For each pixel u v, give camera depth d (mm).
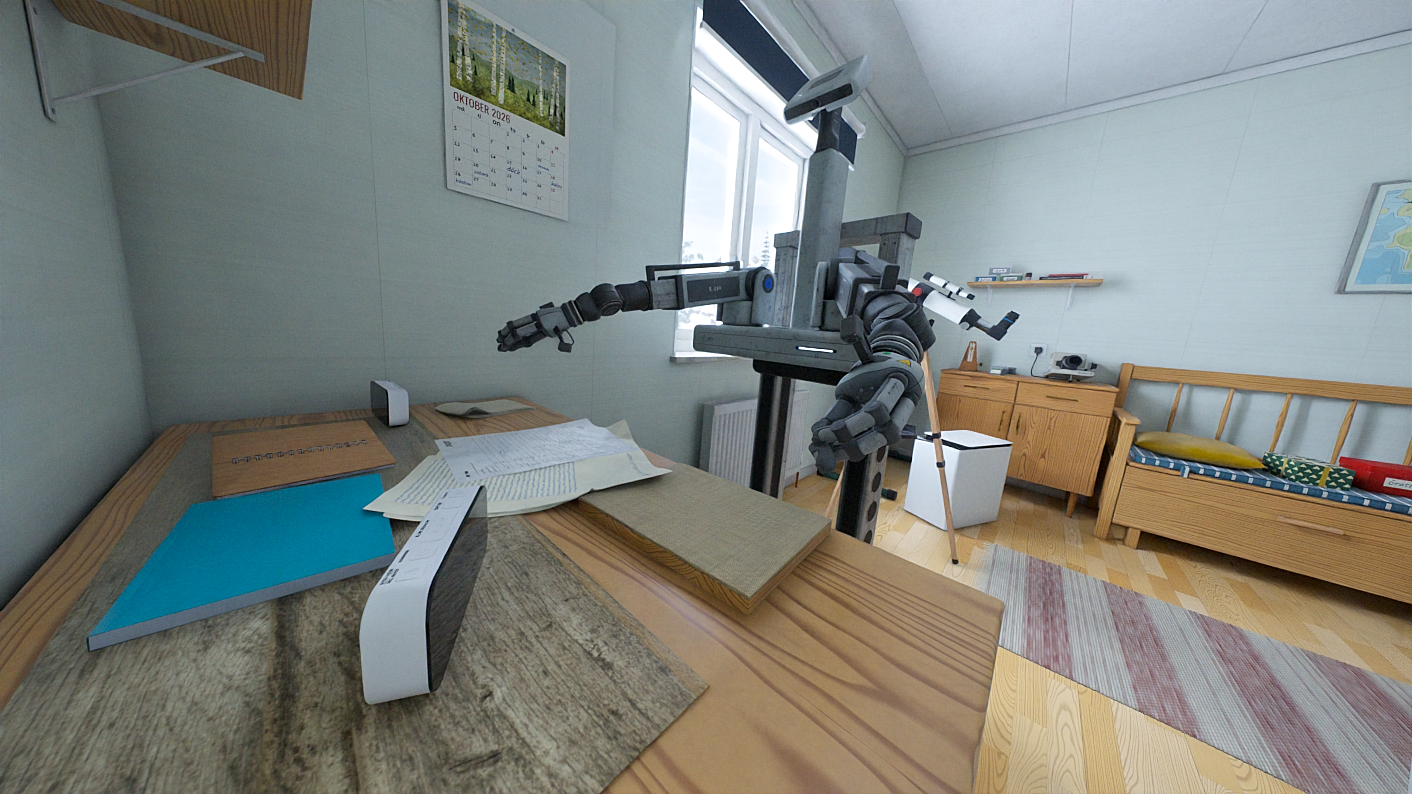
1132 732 977
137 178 590
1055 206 2448
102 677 218
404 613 203
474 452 606
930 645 287
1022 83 2161
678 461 1619
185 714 203
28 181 377
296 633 256
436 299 898
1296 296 1887
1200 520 1771
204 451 538
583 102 1077
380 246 810
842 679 253
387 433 668
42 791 168
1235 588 1642
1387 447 1756
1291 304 1898
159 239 612
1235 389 2028
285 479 456
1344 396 1787
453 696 222
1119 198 2260
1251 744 963
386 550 333
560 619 284
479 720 210
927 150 2892
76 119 485
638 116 1212
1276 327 1931
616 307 856
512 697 224
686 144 1369
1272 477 1686
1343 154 1779
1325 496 1555
